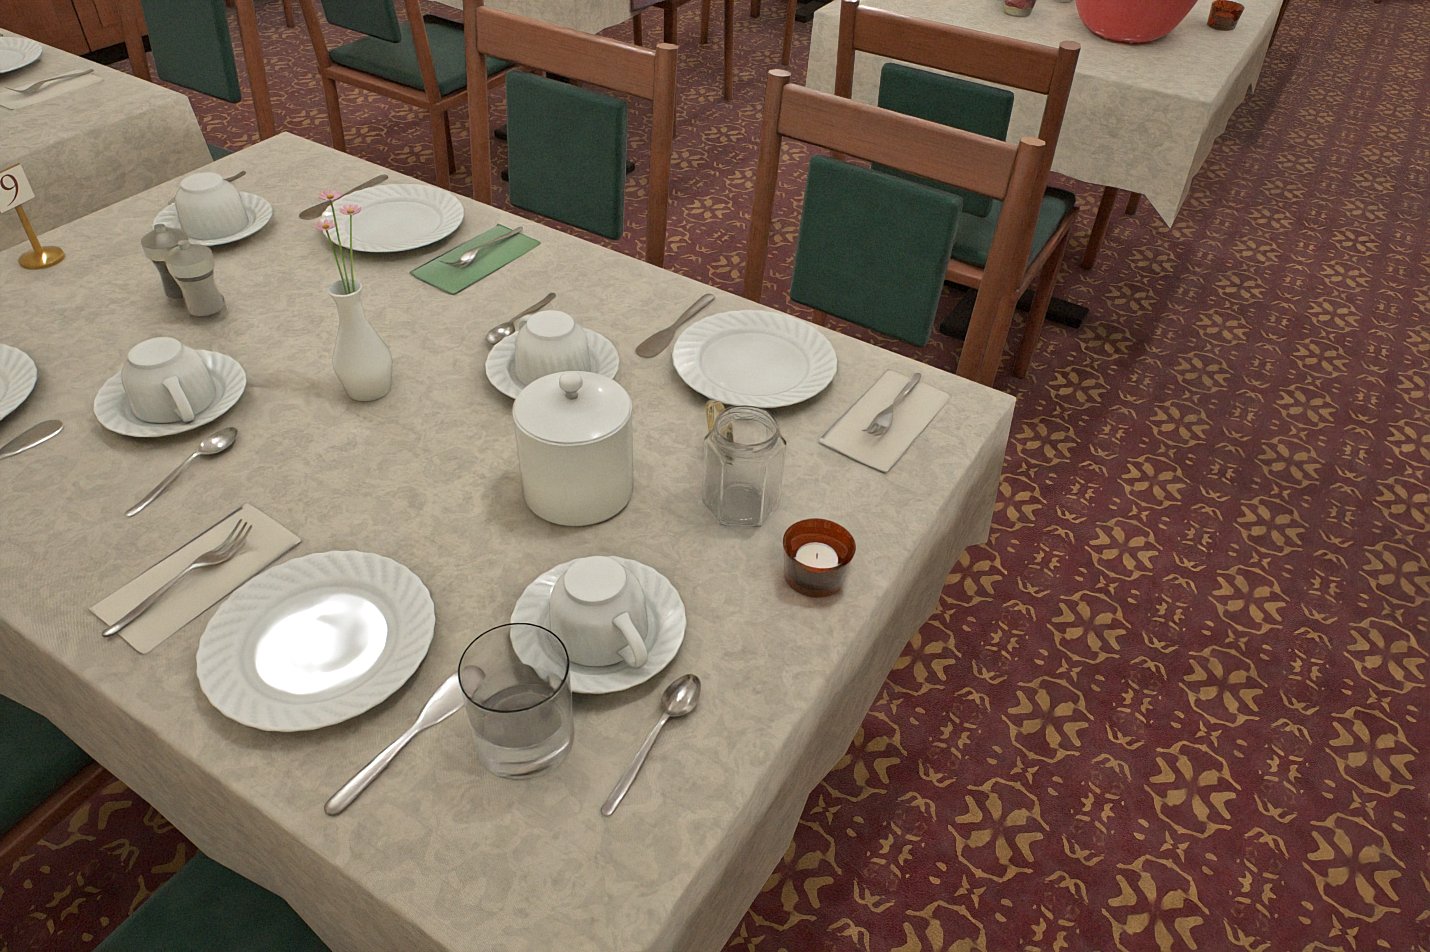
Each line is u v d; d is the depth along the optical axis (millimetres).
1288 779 1650
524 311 1226
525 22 1621
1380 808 1616
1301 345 2596
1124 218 3079
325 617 870
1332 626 1896
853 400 1133
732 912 858
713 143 3377
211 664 817
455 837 733
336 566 903
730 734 805
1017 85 1662
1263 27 2176
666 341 1203
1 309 1210
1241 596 1945
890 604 962
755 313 1225
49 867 1472
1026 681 1778
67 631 859
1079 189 3215
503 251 1344
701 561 943
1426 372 2525
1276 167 3386
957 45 1672
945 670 1790
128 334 1180
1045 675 1789
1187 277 2830
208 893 974
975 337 1469
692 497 1007
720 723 812
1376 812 1610
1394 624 1905
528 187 1778
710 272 2764
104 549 929
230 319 1210
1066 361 2508
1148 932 1455
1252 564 2009
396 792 758
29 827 1055
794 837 1545
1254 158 3433
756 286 1645
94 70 1757
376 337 1073
